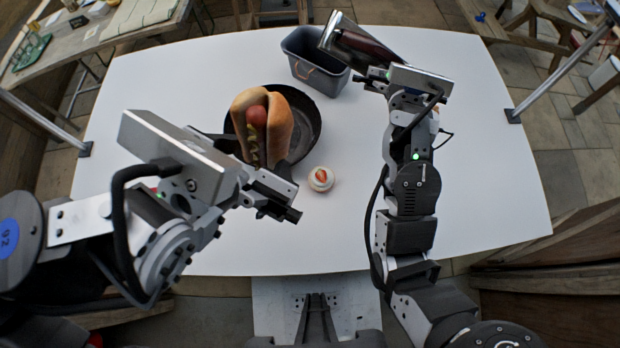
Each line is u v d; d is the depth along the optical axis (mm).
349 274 833
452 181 660
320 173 590
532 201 636
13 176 1190
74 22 920
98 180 662
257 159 300
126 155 691
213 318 1181
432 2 2074
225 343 1136
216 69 798
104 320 673
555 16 1044
